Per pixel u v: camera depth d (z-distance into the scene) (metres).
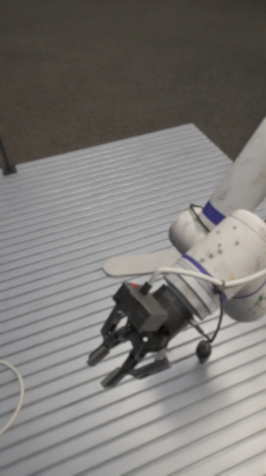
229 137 3.319
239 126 3.448
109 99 3.942
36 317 1.097
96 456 0.833
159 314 0.503
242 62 4.519
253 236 0.562
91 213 1.416
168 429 0.867
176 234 0.776
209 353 0.929
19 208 1.461
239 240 0.562
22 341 1.043
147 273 1.208
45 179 1.581
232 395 0.917
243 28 5.413
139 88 4.107
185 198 1.458
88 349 1.018
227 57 4.650
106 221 1.381
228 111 3.660
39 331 1.067
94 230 1.349
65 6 6.614
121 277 1.191
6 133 3.513
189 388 0.945
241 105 3.738
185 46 4.978
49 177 1.600
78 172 1.608
